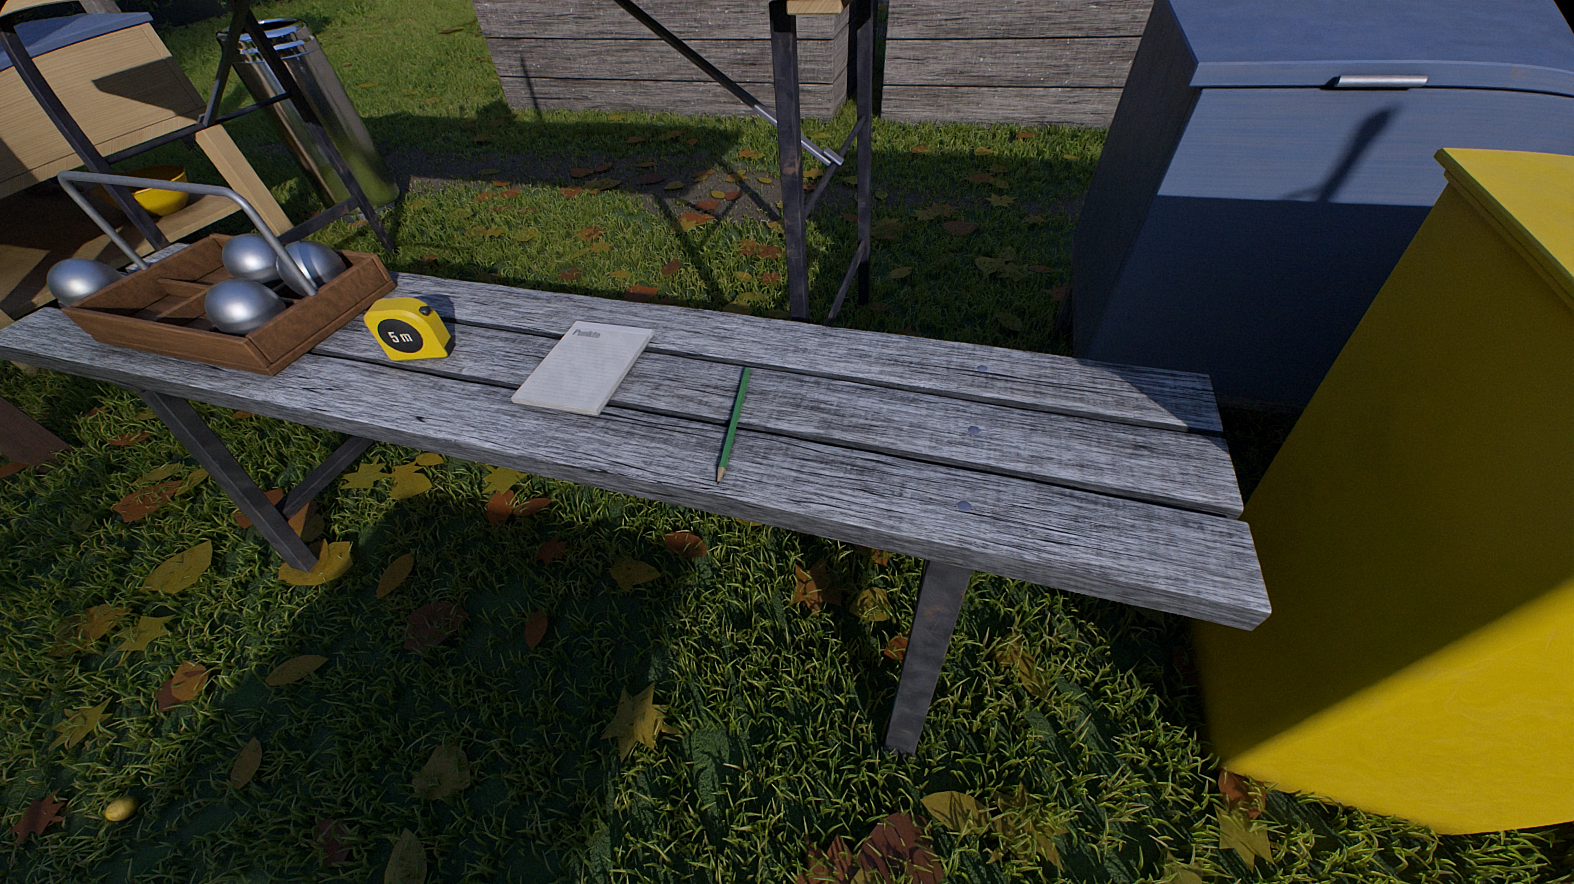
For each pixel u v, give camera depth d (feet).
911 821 2.341
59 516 3.759
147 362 2.402
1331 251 2.357
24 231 5.923
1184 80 2.333
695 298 5.198
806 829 2.332
